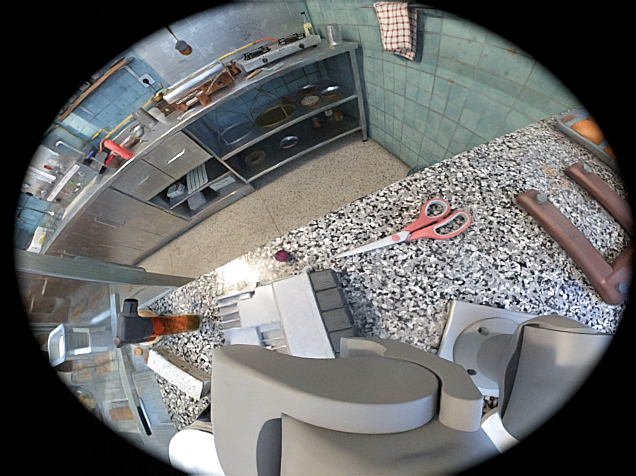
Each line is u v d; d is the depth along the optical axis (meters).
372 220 0.298
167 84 0.946
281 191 1.618
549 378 0.081
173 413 0.257
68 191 0.941
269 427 0.051
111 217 1.145
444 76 0.590
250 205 1.656
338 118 1.474
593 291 0.170
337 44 0.796
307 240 0.314
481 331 0.191
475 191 0.269
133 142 0.943
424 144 1.047
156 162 0.987
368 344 0.111
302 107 1.204
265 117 1.272
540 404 0.076
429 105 0.788
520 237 0.228
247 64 0.820
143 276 0.442
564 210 0.218
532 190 0.225
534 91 0.363
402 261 0.264
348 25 0.708
